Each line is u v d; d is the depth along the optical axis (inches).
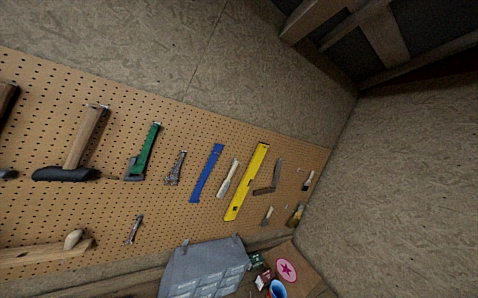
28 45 12.17
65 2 12.54
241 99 22.91
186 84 18.63
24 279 15.64
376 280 24.30
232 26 19.61
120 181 16.96
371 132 33.77
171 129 18.25
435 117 25.88
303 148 32.20
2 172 12.04
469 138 21.96
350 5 22.32
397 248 23.73
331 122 36.57
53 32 12.62
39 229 14.60
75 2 12.80
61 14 12.59
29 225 14.19
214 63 19.65
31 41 12.19
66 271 17.29
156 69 16.75
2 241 13.58
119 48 14.85
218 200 24.44
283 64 25.17
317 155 35.56
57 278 17.03
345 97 36.88
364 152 33.38
